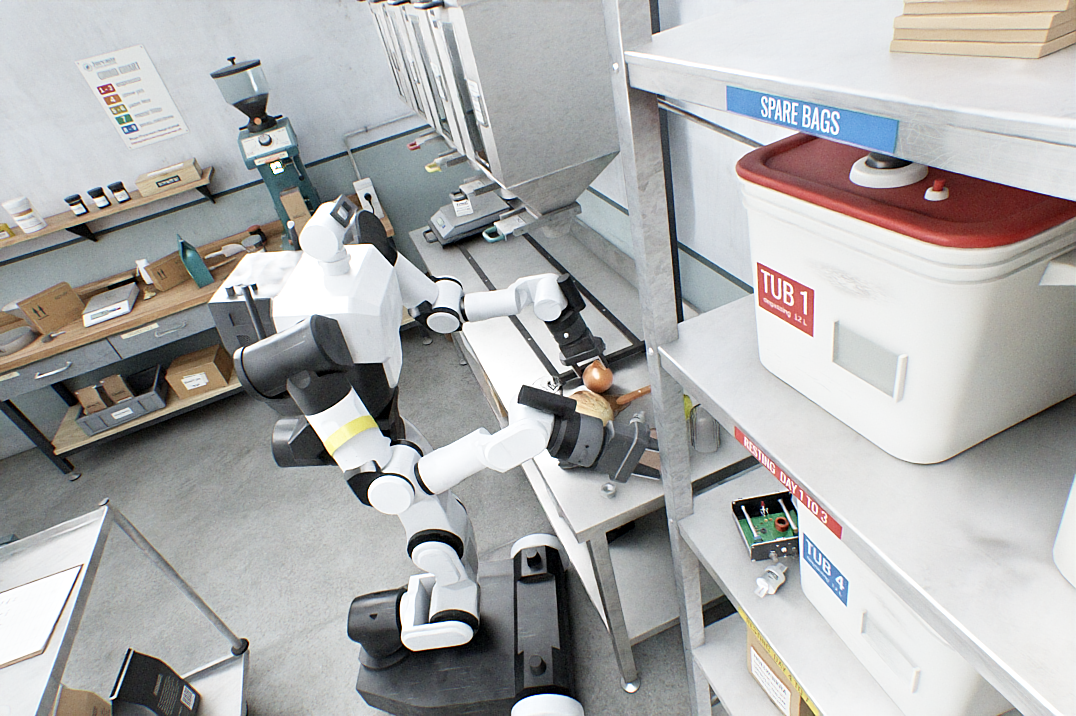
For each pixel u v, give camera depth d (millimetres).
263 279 1126
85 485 3215
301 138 3269
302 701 1975
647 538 1868
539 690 1643
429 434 2907
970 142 327
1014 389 568
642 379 1650
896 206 501
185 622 2341
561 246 2407
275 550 2533
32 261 3160
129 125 2994
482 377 2734
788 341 688
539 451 1003
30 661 1253
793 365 700
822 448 645
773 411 703
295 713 1949
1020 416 604
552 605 1832
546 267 2294
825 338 626
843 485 603
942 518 552
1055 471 566
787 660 847
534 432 986
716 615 1892
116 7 2769
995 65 357
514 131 1314
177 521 2819
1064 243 468
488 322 2070
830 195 532
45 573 1452
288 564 2455
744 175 617
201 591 2446
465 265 2467
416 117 3403
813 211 561
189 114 3053
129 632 2365
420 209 3674
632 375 1673
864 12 525
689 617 1251
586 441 1017
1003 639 466
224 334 1109
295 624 2218
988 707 714
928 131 347
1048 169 298
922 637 652
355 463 1031
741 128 1232
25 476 3416
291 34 3022
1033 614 475
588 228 2270
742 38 555
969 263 454
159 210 3225
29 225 2863
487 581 1977
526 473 2203
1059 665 446
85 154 3002
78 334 2926
